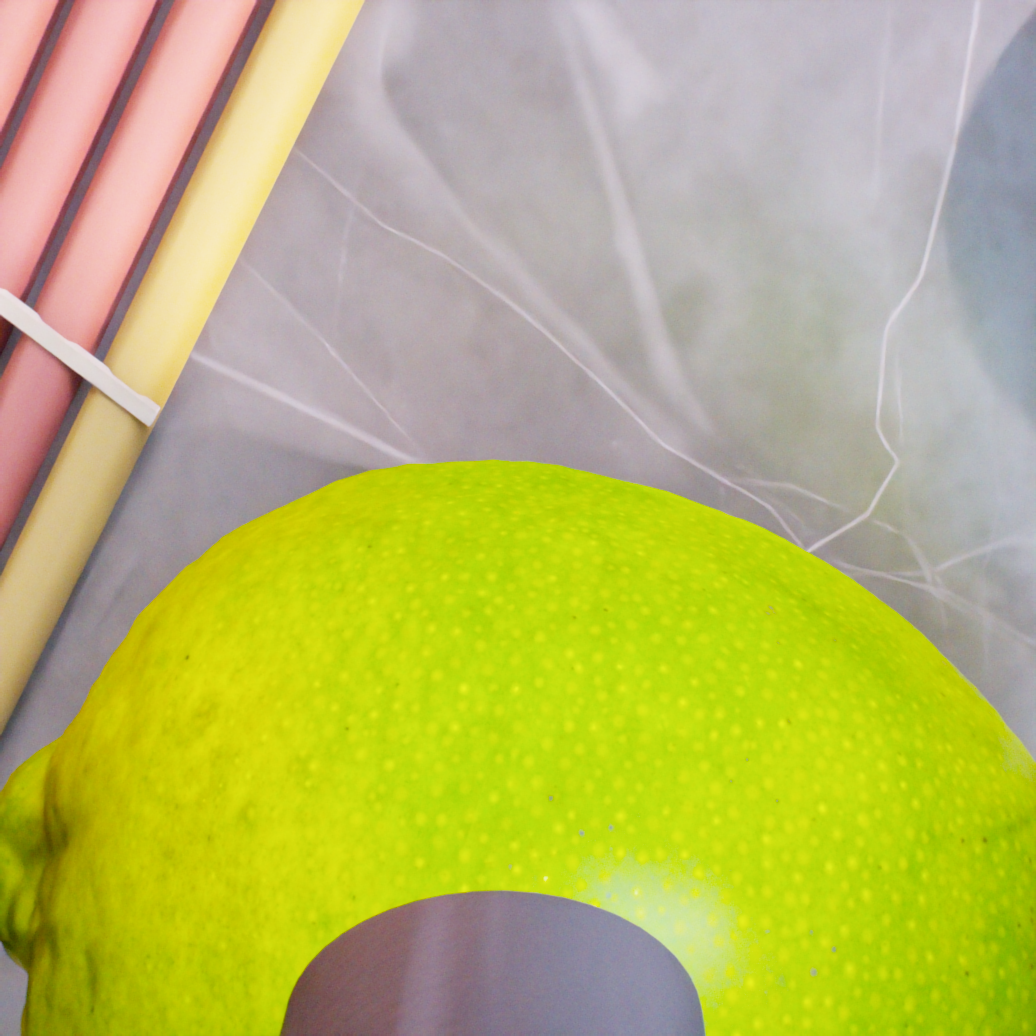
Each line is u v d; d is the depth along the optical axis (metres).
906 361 0.154
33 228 0.162
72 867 0.130
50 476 0.169
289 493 0.167
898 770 0.122
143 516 0.171
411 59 0.156
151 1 0.156
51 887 0.136
